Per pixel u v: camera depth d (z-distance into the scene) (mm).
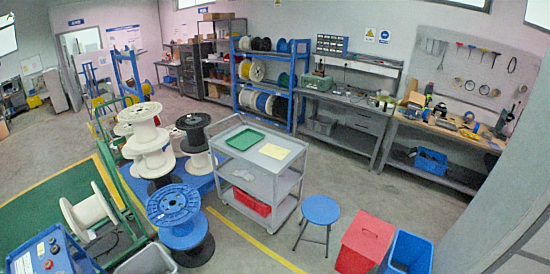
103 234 1255
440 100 2232
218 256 1557
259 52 3194
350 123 2442
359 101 2375
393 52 2380
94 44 6274
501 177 706
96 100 3284
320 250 1623
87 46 6019
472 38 1702
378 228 1311
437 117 2009
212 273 1421
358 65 2519
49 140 3021
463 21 1705
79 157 2616
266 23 3346
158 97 4974
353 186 2313
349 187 2300
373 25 2385
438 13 1845
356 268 1265
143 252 1118
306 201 1553
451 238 999
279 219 1769
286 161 1482
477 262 637
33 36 4261
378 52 2501
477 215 812
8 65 3756
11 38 3575
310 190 2268
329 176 2474
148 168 1789
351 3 2421
